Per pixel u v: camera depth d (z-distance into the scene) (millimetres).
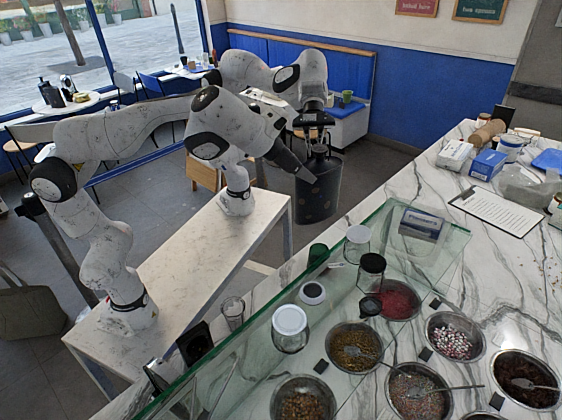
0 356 2054
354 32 3527
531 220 1438
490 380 939
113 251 1063
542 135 2820
